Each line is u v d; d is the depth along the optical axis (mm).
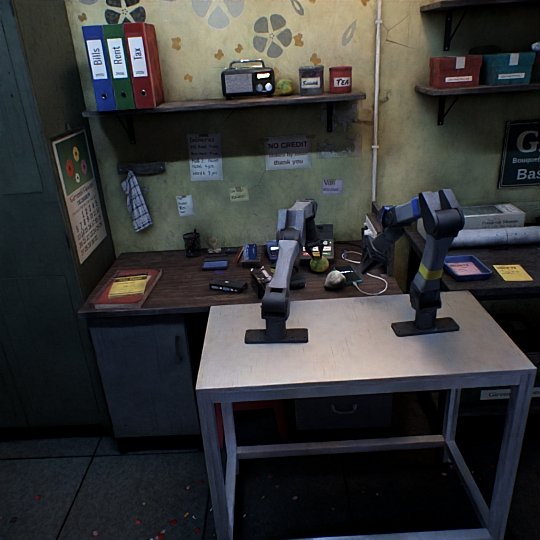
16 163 1757
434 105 2118
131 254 2375
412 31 2002
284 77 2078
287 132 2170
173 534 1818
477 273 1795
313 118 2144
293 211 1663
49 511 1945
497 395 2048
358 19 1986
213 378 1360
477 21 1985
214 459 1424
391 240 1626
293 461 2104
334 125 2155
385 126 2155
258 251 2310
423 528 1778
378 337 1498
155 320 1899
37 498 2005
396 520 1815
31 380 2143
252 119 2148
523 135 2153
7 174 1774
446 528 1773
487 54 1927
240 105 1913
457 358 1376
